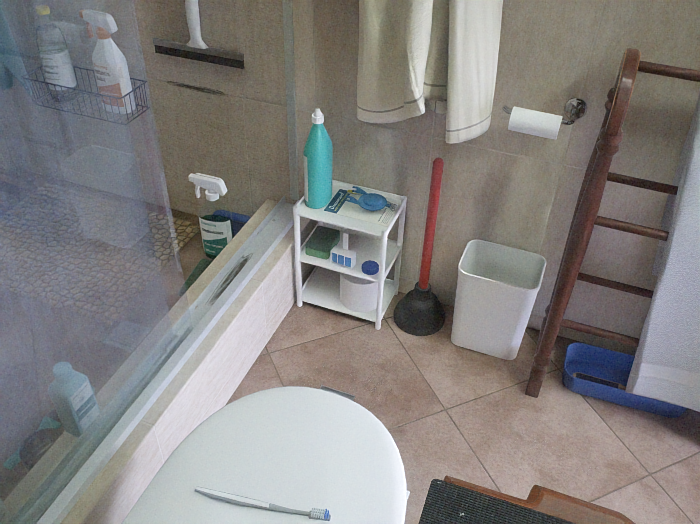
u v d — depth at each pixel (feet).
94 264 5.947
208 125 5.817
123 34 5.560
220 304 4.882
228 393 5.123
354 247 5.768
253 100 5.479
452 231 5.537
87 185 6.903
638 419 5.113
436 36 4.244
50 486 3.778
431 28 4.221
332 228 5.964
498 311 5.231
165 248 6.137
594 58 4.287
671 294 4.235
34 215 6.481
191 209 6.540
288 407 3.392
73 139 6.561
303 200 5.439
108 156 6.522
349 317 5.896
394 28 4.433
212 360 4.700
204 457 3.150
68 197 6.722
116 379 4.406
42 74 5.984
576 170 4.801
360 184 5.595
